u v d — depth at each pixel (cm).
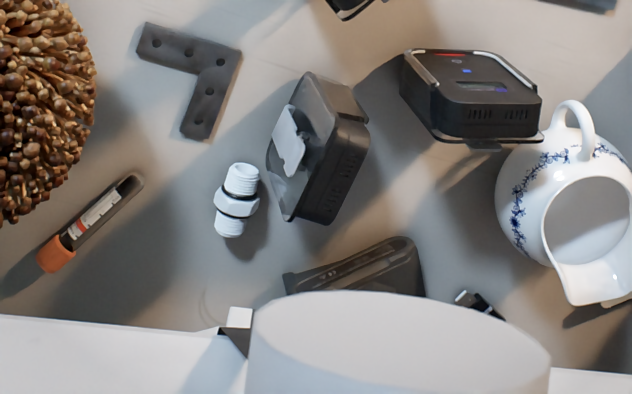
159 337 15.1
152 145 57.1
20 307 57.8
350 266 60.2
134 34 55.0
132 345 14.6
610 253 59.3
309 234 61.3
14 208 47.3
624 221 61.3
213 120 57.2
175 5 55.1
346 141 50.1
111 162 56.8
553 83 62.7
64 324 15.1
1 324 14.8
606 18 62.3
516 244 59.4
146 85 56.0
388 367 5.2
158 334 15.2
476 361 5.4
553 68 62.4
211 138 57.9
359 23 58.2
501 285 66.0
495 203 60.5
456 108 51.3
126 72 55.5
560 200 64.5
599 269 58.7
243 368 14.2
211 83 56.5
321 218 51.0
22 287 57.5
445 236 63.8
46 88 45.8
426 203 62.8
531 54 61.7
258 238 60.5
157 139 57.1
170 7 55.1
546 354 5.7
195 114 56.8
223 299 61.0
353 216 61.7
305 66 58.1
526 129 52.5
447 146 62.0
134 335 15.0
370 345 5.5
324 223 51.3
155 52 55.2
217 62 56.7
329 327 5.8
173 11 55.2
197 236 59.4
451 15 59.6
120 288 59.1
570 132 59.6
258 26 56.7
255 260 60.8
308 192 50.3
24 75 43.9
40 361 13.5
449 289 65.1
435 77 54.8
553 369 15.9
